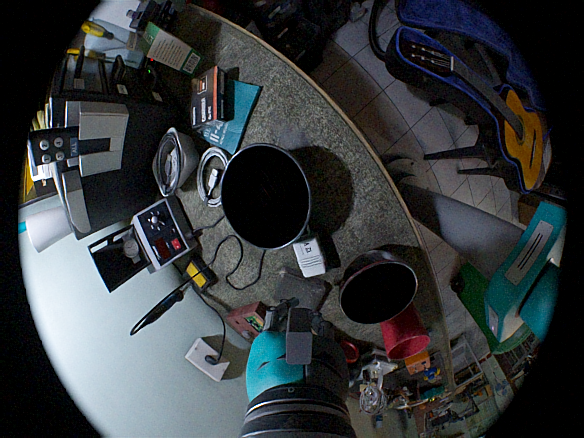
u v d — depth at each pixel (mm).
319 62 682
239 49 155
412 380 351
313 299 252
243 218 203
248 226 203
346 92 735
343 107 775
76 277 113
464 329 1027
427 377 316
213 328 373
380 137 778
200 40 153
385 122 736
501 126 161
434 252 897
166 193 211
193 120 178
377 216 198
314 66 691
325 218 218
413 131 698
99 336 109
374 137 789
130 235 223
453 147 627
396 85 627
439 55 185
